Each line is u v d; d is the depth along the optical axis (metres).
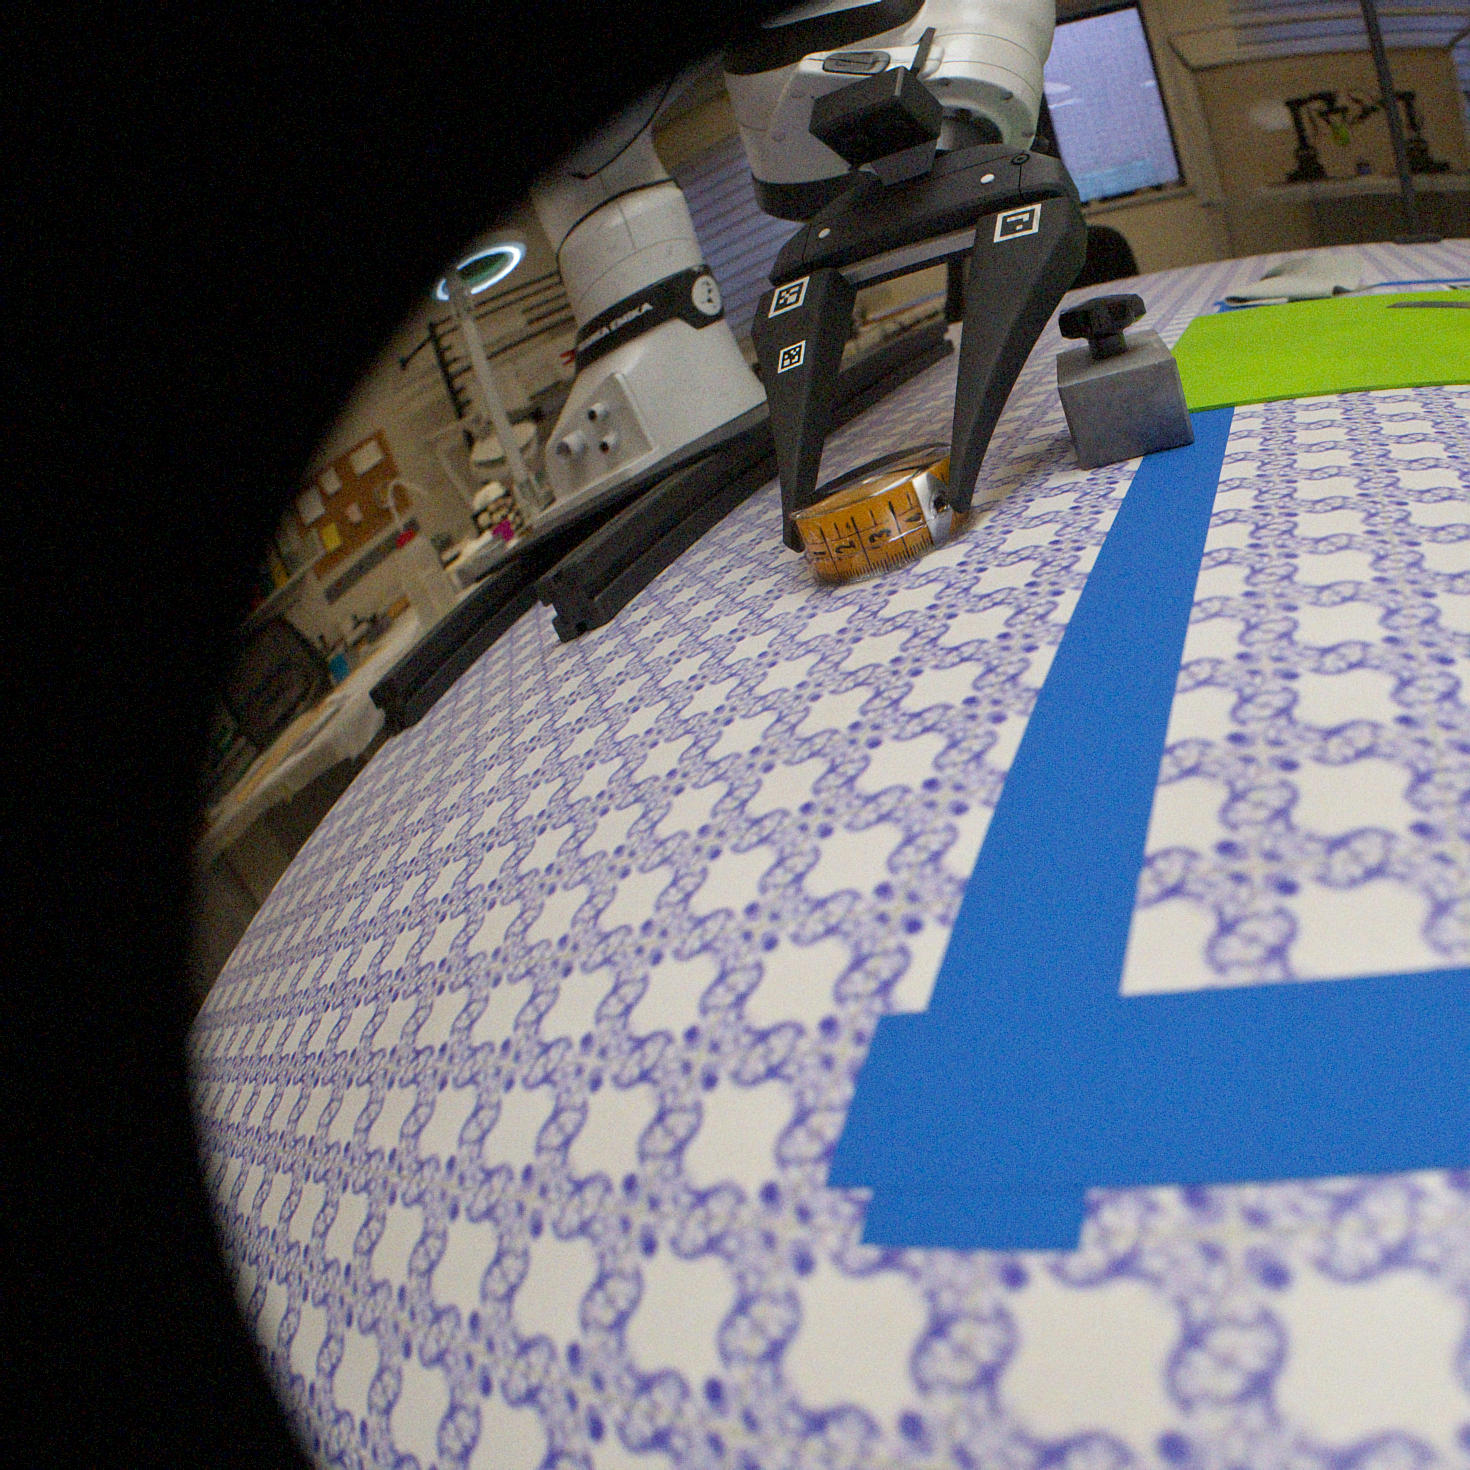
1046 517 0.298
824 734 0.219
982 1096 0.131
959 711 0.210
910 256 0.295
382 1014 0.189
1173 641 0.212
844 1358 0.106
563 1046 0.159
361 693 0.863
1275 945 0.141
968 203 0.274
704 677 0.274
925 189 0.276
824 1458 0.097
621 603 0.386
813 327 0.292
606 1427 0.101
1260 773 0.171
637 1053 0.153
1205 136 3.566
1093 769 0.181
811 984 0.155
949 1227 0.118
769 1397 0.103
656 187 0.397
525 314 3.418
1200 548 0.249
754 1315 0.112
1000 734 0.198
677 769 0.229
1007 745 0.195
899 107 0.226
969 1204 0.120
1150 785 0.174
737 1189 0.127
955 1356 0.105
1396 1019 0.127
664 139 3.419
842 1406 0.102
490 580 0.471
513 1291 0.119
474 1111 0.152
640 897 0.189
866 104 0.220
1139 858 0.160
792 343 0.293
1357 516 0.249
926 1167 0.125
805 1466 0.096
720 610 0.324
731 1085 0.142
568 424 0.494
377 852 0.280
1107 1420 0.097
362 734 0.797
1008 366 0.289
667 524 0.423
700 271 0.465
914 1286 0.112
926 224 0.281
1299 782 0.167
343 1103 0.166
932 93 0.260
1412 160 2.888
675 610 0.348
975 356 0.282
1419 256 0.814
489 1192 0.135
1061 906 0.156
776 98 0.265
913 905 0.164
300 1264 0.129
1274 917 0.145
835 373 0.311
